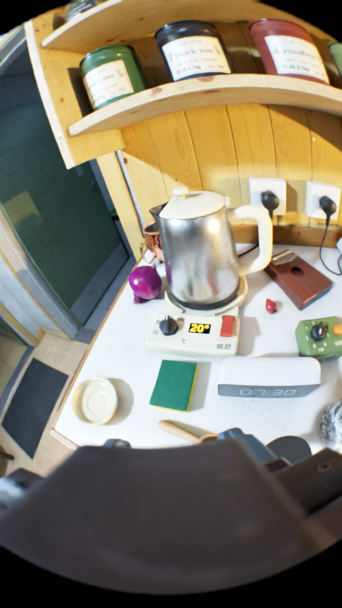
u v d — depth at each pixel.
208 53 0.117
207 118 0.306
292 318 0.321
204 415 0.250
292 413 0.207
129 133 0.373
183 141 0.365
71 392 0.322
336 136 0.208
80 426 0.268
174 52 0.126
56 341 1.687
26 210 1.072
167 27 0.079
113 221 2.064
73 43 0.098
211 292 0.333
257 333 0.324
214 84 0.142
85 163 1.502
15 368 1.534
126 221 0.585
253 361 0.227
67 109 0.211
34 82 0.683
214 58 0.124
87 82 0.179
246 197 0.424
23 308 1.579
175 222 0.271
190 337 0.318
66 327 1.582
